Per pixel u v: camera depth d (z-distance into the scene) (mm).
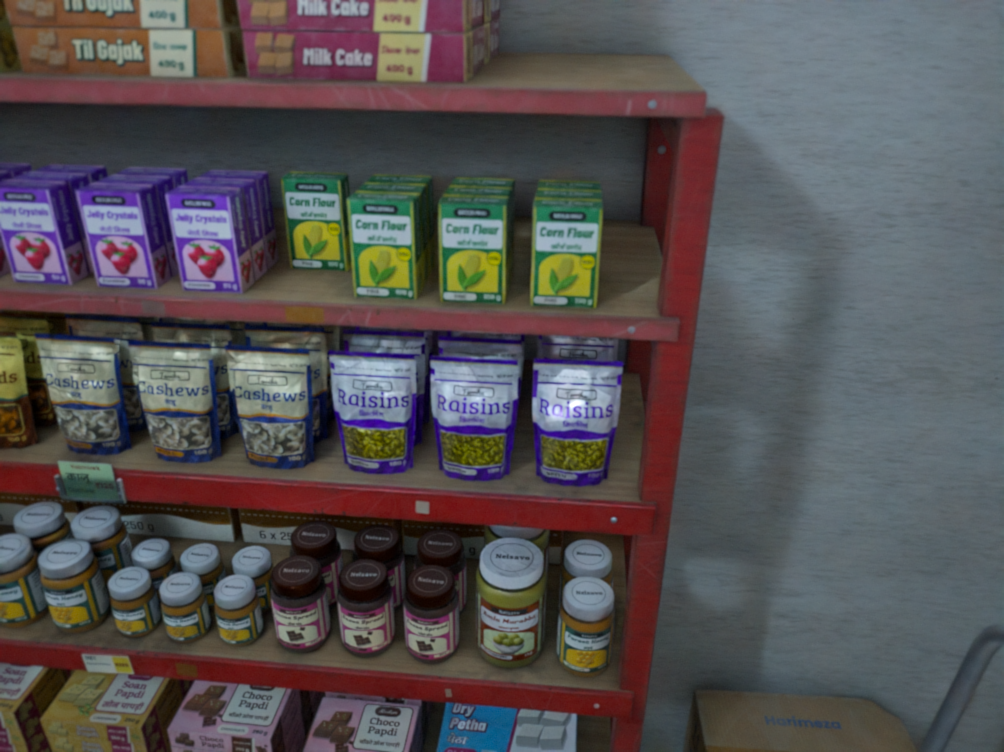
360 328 1067
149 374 978
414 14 748
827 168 1121
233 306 877
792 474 1351
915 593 1438
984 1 1010
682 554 1451
